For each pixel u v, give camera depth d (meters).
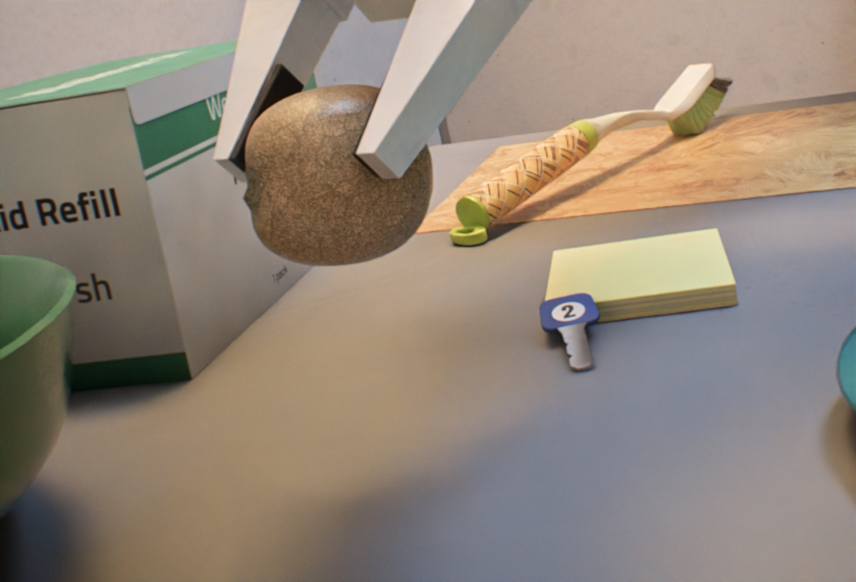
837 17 2.383
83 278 0.454
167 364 0.454
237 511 0.334
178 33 0.891
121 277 0.450
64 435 0.420
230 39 0.972
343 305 0.514
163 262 0.445
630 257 0.478
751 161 0.642
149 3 0.857
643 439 0.332
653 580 0.263
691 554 0.270
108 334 0.456
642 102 2.523
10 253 0.458
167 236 0.449
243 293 0.507
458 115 2.639
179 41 0.891
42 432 0.304
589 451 0.330
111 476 0.376
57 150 0.445
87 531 0.340
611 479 0.312
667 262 0.463
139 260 0.447
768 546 0.268
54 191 0.449
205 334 0.468
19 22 0.712
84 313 0.457
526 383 0.387
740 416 0.335
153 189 0.444
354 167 0.269
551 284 0.461
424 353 0.434
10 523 0.356
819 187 0.564
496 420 0.363
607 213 0.589
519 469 0.327
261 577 0.296
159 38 0.864
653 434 0.334
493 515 0.304
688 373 0.372
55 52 0.742
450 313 0.475
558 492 0.310
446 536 0.298
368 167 0.264
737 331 0.400
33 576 0.320
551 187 0.667
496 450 0.342
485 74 2.602
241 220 0.515
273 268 0.541
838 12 2.380
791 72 2.429
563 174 0.696
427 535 0.300
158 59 0.582
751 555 0.266
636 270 0.459
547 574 0.273
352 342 0.462
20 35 0.711
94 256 0.451
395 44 1.373
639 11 2.484
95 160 0.443
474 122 2.633
